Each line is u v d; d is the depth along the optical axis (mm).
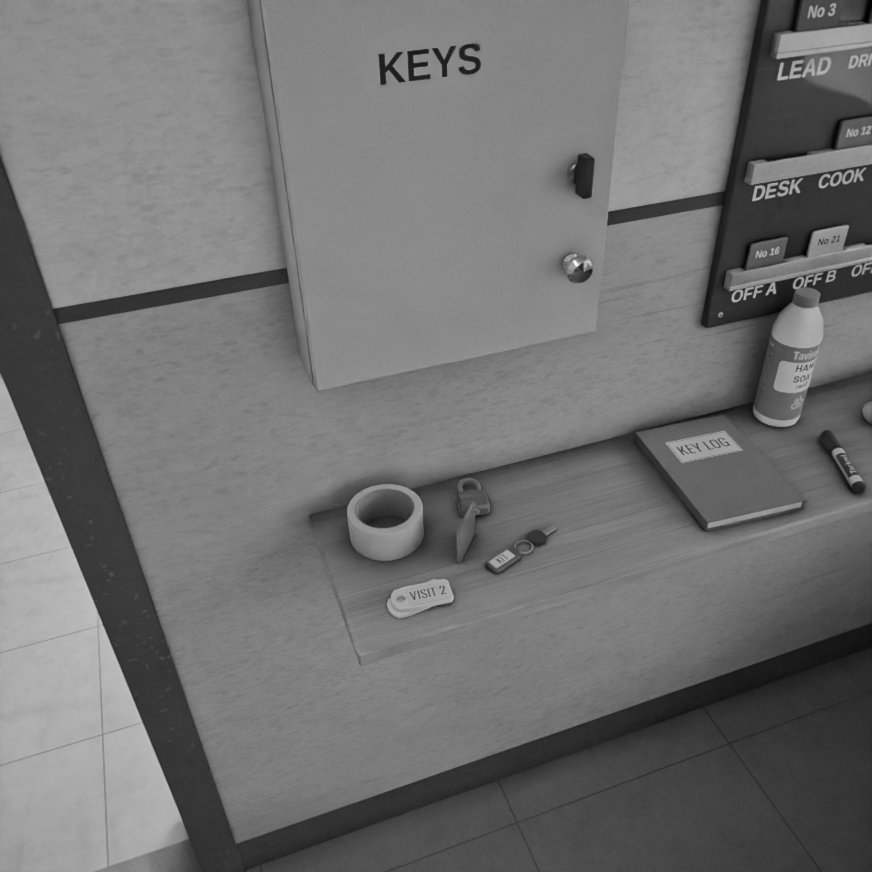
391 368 967
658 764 1767
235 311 951
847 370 1382
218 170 858
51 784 1768
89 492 1015
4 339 875
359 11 739
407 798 1667
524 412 1190
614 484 1193
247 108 834
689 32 949
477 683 1527
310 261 858
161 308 919
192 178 854
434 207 871
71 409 945
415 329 948
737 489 1153
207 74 804
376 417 1105
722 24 958
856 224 1183
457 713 1560
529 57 815
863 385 1376
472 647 1460
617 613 1553
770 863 1597
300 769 1491
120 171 827
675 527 1120
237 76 814
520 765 1746
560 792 1723
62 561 2299
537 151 875
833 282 1233
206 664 1258
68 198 824
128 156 821
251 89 825
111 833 1679
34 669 2009
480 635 1449
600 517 1139
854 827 1649
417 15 758
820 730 1821
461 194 873
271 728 1397
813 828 1649
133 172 831
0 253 826
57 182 813
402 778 1621
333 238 852
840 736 1808
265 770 1457
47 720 1894
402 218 865
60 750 1832
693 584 1585
